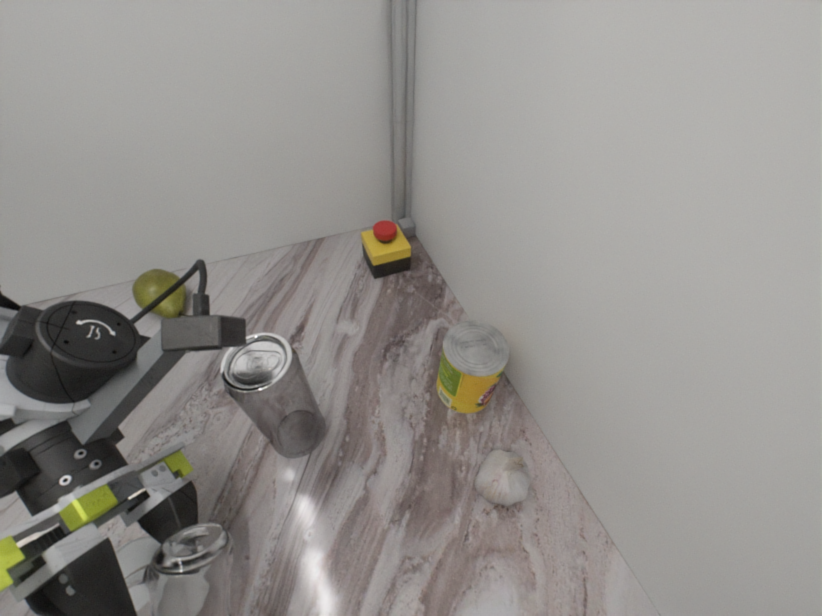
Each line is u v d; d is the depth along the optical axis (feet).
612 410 1.037
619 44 0.727
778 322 0.605
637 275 0.836
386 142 1.940
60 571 0.658
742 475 0.734
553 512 1.265
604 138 0.818
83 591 0.663
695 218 0.683
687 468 0.853
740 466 0.732
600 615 1.086
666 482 0.924
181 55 1.370
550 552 1.188
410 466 1.357
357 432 1.438
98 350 0.760
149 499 0.904
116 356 0.782
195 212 1.823
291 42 1.469
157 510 0.901
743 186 0.598
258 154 1.736
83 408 0.801
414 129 1.825
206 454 1.371
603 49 0.762
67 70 1.283
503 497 1.186
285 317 1.816
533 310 1.273
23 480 0.734
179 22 1.303
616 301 0.915
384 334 1.758
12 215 1.536
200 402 1.509
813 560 0.654
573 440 1.263
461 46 1.243
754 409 0.678
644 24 0.673
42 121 1.356
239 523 1.225
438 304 1.893
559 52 0.869
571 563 1.169
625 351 0.932
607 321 0.962
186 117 1.518
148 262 1.922
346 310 1.854
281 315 1.824
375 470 1.345
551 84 0.919
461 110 1.356
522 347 1.415
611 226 0.866
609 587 1.130
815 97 0.494
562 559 1.176
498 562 1.167
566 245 1.028
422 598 1.104
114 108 1.408
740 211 0.612
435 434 1.439
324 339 1.732
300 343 1.714
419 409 1.507
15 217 1.546
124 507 0.870
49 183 1.504
